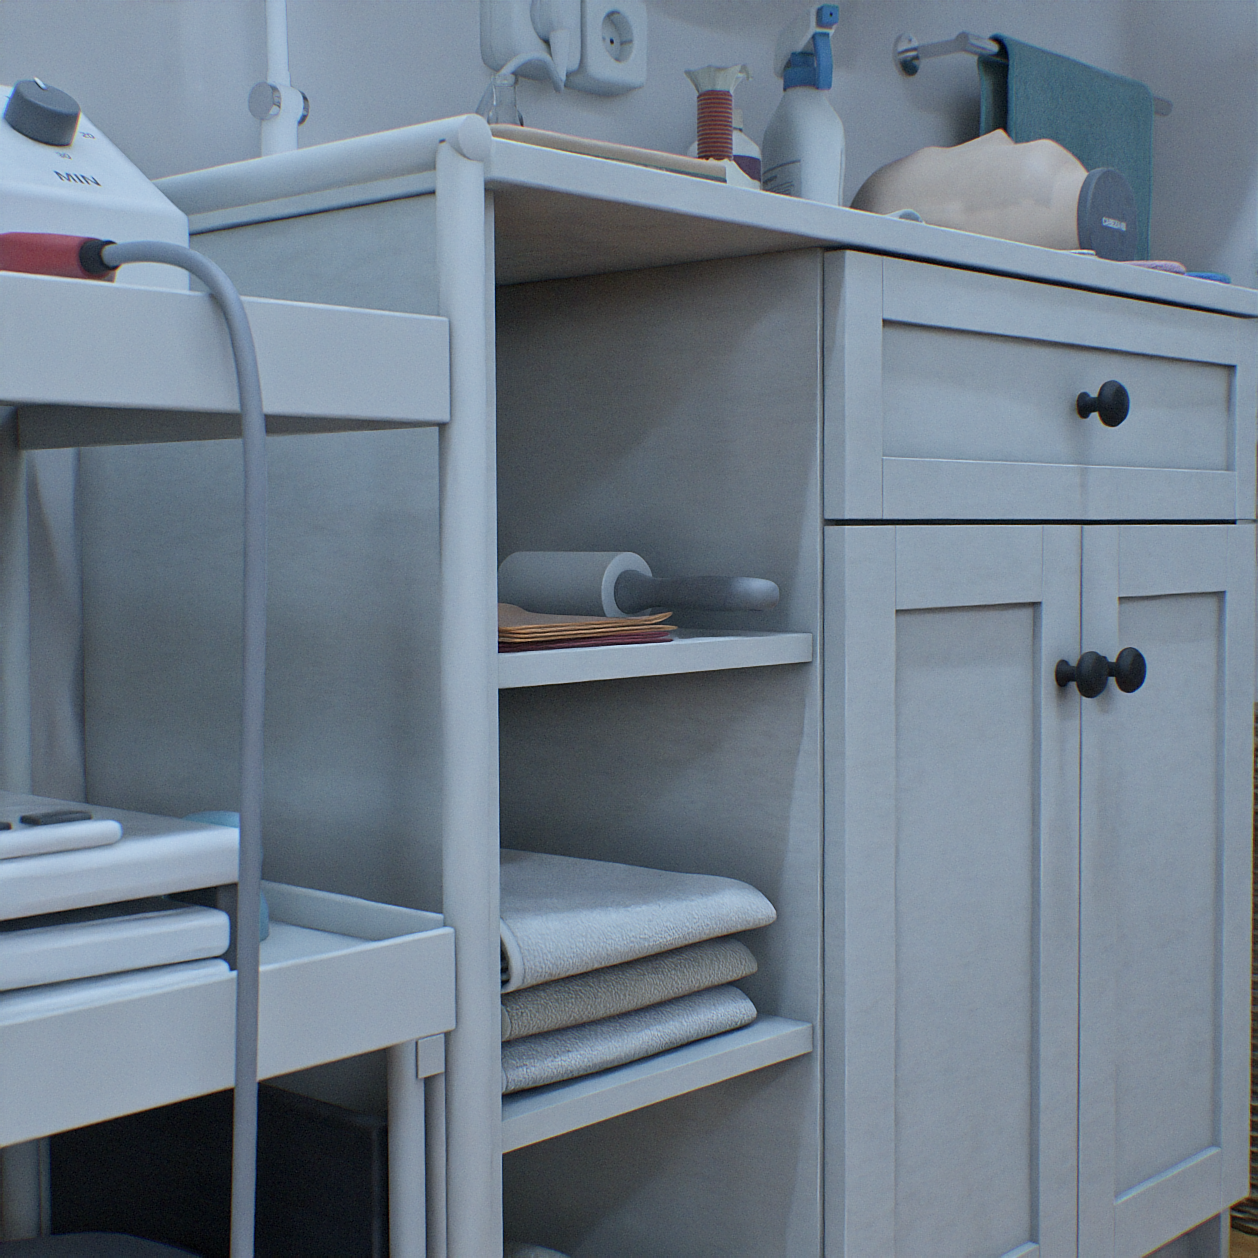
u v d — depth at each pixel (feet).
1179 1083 5.306
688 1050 3.933
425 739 3.457
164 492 3.949
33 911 2.513
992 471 4.471
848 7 6.194
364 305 3.521
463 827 2.991
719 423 4.253
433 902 3.460
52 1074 2.481
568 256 4.191
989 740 4.542
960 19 6.669
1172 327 5.099
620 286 4.429
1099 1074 4.921
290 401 2.729
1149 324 5.006
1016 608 4.614
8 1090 2.435
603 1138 4.568
